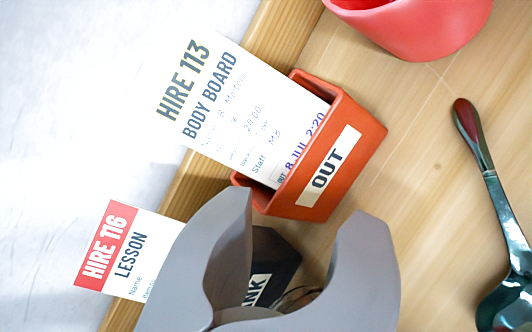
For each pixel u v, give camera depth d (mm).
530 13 206
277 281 270
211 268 120
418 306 213
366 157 253
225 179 367
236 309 111
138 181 317
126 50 252
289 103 230
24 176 253
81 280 240
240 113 227
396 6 170
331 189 248
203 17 276
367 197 255
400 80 257
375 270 113
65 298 333
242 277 166
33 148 247
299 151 246
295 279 284
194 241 122
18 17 205
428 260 215
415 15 178
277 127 235
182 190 336
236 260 150
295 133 240
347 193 268
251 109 227
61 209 284
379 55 276
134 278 250
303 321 95
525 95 198
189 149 327
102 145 278
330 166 228
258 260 237
